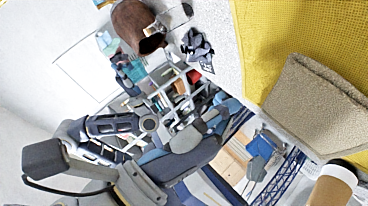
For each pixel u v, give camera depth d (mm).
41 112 1090
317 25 91
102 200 75
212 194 304
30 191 601
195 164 118
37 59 850
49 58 932
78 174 66
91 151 397
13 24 565
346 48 77
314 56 110
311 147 159
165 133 549
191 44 263
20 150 734
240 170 4137
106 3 511
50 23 792
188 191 296
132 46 329
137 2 315
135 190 88
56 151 54
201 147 120
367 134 70
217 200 321
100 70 1388
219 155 4680
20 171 622
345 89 82
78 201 79
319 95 103
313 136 143
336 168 126
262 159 1544
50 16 763
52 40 877
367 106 67
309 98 117
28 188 601
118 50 1205
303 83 114
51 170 50
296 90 128
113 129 388
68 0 796
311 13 89
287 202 1263
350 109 78
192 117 3046
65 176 1085
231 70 259
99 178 80
